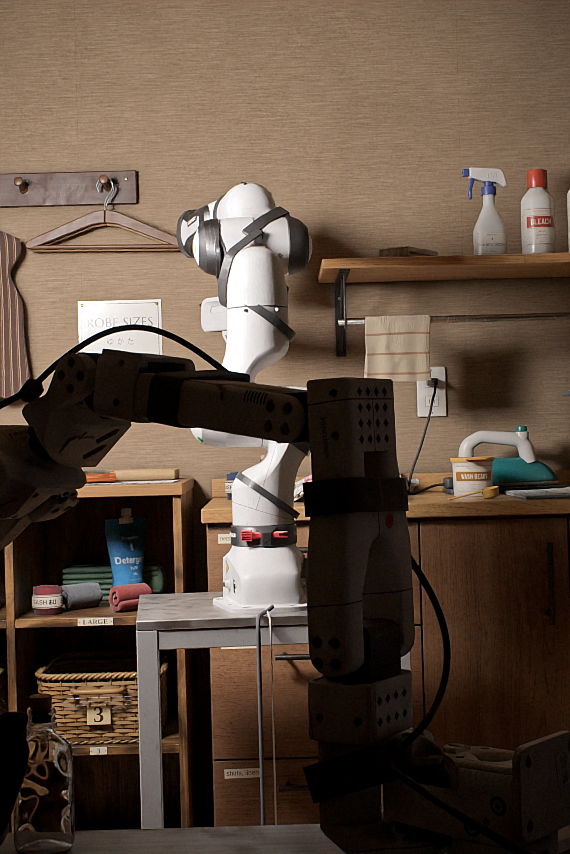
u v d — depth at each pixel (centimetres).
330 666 65.2
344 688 65.8
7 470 76.9
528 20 334.3
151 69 333.7
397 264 303.6
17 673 293.2
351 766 65.5
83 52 333.6
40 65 333.5
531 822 60.7
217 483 330.7
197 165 333.6
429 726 284.2
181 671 291.8
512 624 284.4
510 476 318.1
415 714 284.1
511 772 61.4
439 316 309.1
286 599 235.8
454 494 305.0
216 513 282.1
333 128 333.9
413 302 333.7
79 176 331.6
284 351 246.9
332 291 333.6
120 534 311.8
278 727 284.0
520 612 284.4
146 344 333.0
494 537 284.5
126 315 333.1
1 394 325.5
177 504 292.0
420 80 334.1
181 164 333.6
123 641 330.7
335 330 333.1
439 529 284.4
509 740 284.2
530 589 284.5
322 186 333.7
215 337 333.3
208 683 332.8
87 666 322.3
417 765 65.3
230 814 283.8
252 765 283.9
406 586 69.7
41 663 322.5
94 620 291.8
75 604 304.5
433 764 65.4
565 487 306.7
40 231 333.2
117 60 333.6
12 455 78.2
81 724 293.4
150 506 331.0
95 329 333.0
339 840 67.0
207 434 244.1
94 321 333.0
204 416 70.3
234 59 333.8
